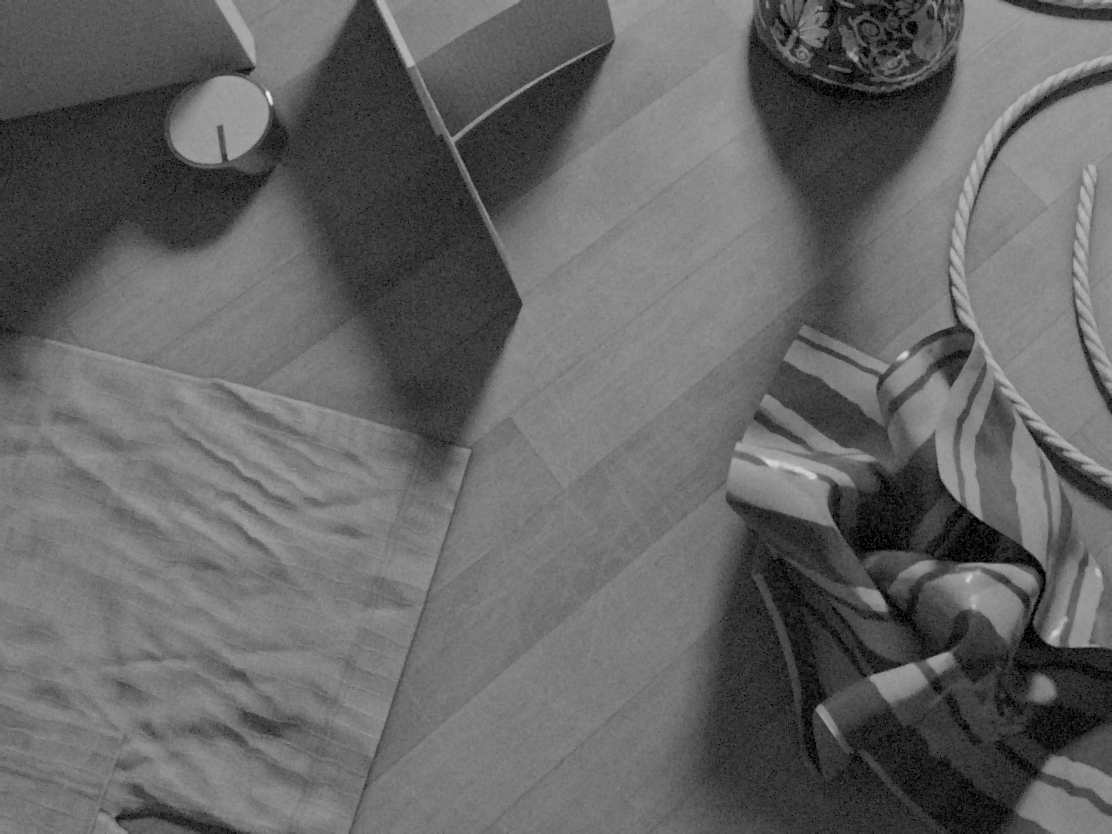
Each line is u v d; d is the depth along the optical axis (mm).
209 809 525
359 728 540
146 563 568
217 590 563
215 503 580
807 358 601
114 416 598
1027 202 657
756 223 649
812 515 521
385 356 615
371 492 583
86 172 656
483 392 608
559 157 664
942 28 660
